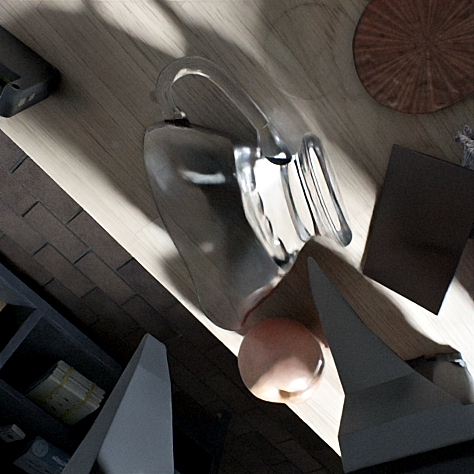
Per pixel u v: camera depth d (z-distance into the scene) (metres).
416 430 0.073
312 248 0.396
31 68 0.330
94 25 0.329
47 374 1.688
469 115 0.314
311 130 0.340
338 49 0.307
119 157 0.383
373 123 0.329
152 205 0.403
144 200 0.402
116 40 0.331
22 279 1.808
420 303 0.363
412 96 0.306
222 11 0.308
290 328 0.403
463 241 0.317
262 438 2.075
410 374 0.094
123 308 1.798
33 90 0.324
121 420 0.149
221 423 1.952
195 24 0.315
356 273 0.401
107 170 0.393
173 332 1.808
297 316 0.441
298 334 0.399
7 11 0.335
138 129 0.366
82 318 1.865
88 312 1.840
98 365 1.653
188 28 0.318
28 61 0.333
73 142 0.384
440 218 0.324
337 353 0.111
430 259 0.342
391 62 0.297
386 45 0.293
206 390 1.965
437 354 0.431
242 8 0.304
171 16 0.316
